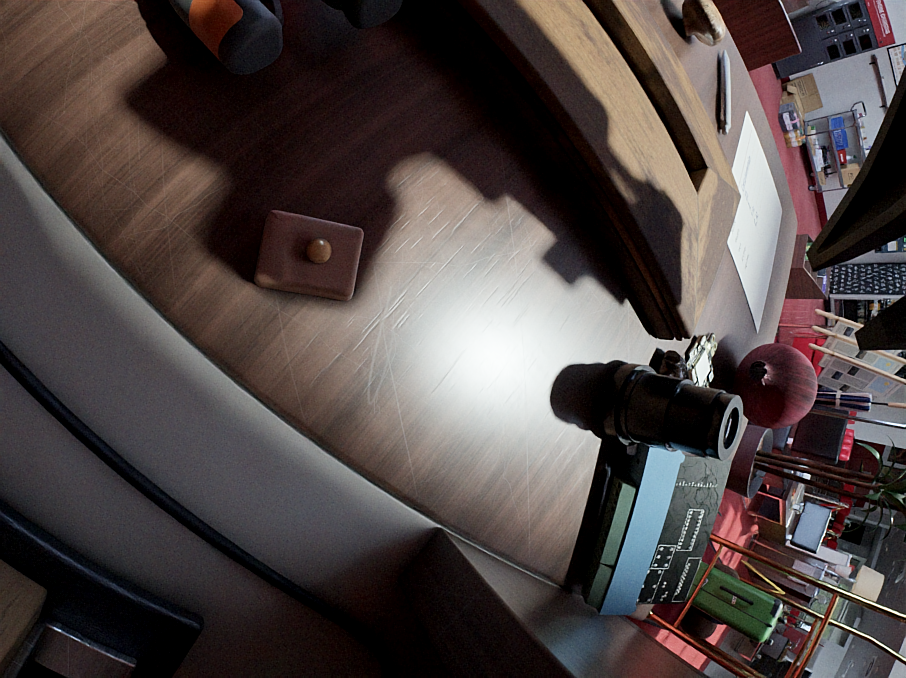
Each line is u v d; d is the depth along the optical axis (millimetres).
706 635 1391
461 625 91
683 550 160
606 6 127
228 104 85
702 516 160
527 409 148
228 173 89
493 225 133
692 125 156
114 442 78
